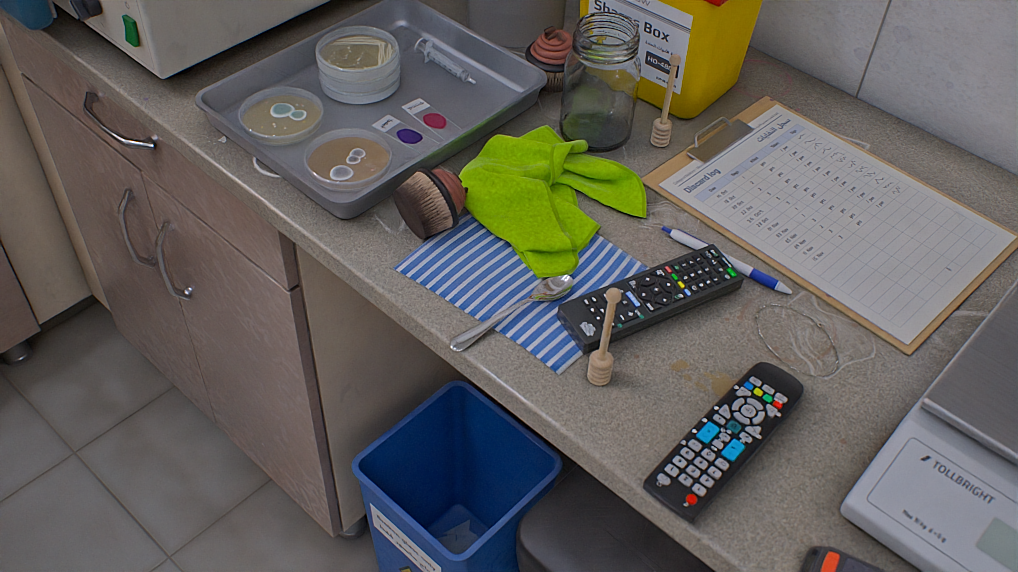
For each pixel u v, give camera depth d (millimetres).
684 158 1069
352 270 944
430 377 1571
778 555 753
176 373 1766
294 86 1132
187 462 1815
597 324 879
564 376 863
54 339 2002
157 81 1136
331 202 957
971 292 946
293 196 1011
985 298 945
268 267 1195
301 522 1739
